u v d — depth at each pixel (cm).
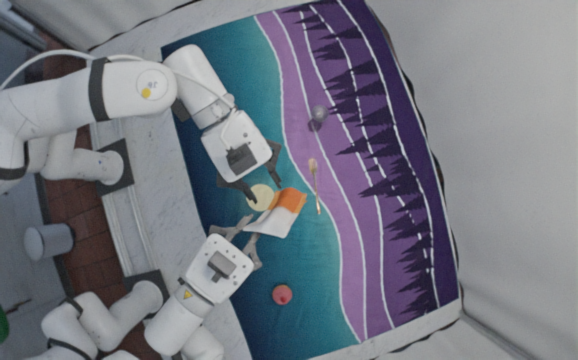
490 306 65.0
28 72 146.5
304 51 85.0
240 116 41.2
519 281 50.7
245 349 81.4
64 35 68.6
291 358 81.1
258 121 84.2
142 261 82.7
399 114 84.0
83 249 162.9
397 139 83.7
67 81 24.9
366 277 82.1
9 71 123.4
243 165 38.5
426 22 61.4
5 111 21.0
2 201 117.0
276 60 84.9
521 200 47.4
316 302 81.9
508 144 48.4
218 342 42.8
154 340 35.0
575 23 19.8
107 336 48.7
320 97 84.4
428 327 81.1
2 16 106.4
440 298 81.5
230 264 37.9
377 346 81.1
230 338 81.6
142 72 27.7
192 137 84.1
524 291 48.2
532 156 41.9
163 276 82.2
